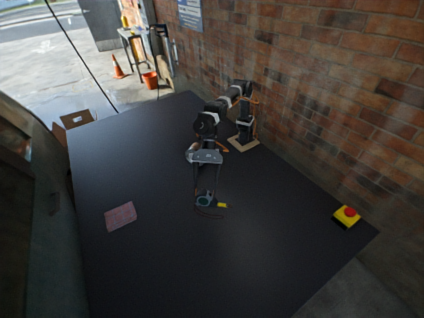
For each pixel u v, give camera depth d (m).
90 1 5.264
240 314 0.632
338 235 0.788
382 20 0.827
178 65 3.053
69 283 0.884
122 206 0.949
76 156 1.257
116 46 6.109
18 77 4.900
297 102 1.374
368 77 0.952
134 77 4.363
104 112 3.325
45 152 1.299
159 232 0.851
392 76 0.873
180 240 0.819
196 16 2.050
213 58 2.095
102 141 1.352
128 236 0.847
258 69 1.577
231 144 1.234
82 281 0.996
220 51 1.932
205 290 0.686
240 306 0.647
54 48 6.790
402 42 0.801
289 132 1.557
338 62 1.041
